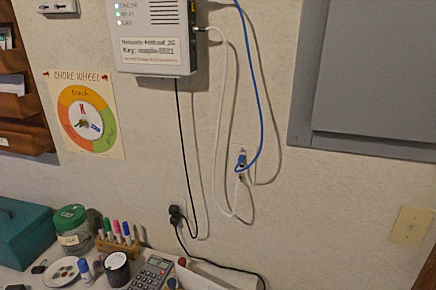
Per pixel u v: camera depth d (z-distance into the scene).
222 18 0.511
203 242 0.809
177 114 0.637
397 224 0.586
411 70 0.421
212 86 0.579
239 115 0.590
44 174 0.901
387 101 0.452
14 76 0.718
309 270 0.732
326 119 0.497
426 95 0.430
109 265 0.706
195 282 0.673
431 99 0.431
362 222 0.616
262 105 0.565
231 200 0.704
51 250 0.849
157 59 0.522
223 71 0.557
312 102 0.519
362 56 0.434
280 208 0.668
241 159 0.603
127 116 0.684
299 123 0.546
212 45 0.540
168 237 0.849
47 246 0.851
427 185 0.534
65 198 0.925
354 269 0.684
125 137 0.717
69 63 0.665
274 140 0.592
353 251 0.660
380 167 0.547
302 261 0.725
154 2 0.475
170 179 0.735
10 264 0.768
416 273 0.634
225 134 0.622
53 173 0.883
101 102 0.687
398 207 0.574
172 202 0.766
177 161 0.700
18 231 0.748
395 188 0.557
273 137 0.589
